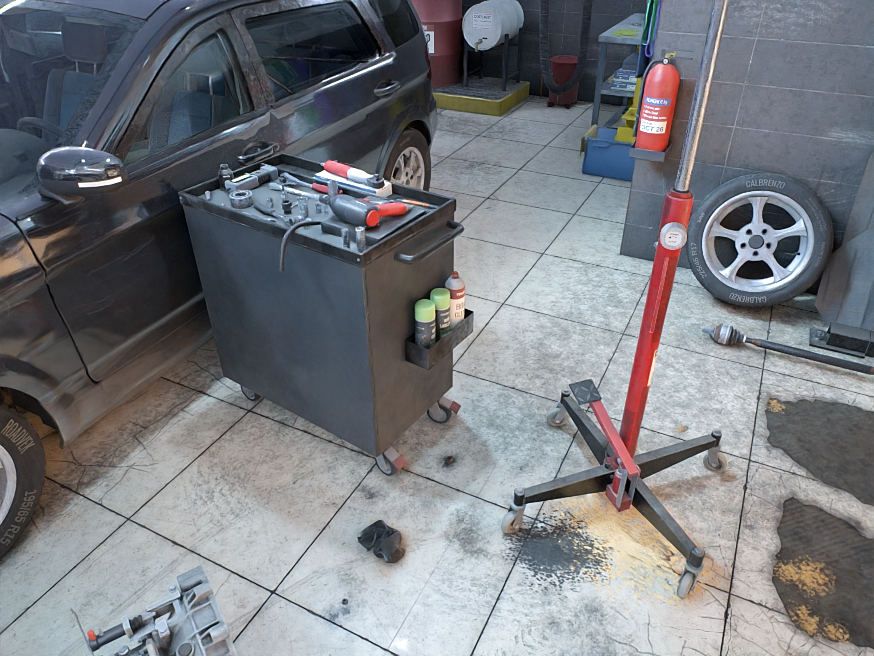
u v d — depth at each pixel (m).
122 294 2.122
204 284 2.305
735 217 3.289
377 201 2.008
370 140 3.225
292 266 1.955
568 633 1.806
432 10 5.903
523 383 2.723
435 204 2.110
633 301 3.260
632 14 5.782
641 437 2.450
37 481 2.040
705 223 3.083
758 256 3.028
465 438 2.451
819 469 2.315
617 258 3.641
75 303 1.981
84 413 2.143
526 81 6.465
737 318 3.125
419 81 3.592
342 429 2.219
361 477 2.291
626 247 3.638
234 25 2.473
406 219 1.934
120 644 1.787
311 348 2.100
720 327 2.907
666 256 1.678
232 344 2.389
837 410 2.576
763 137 3.050
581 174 4.720
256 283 2.110
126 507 2.186
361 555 2.022
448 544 2.054
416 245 1.963
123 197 2.075
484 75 6.681
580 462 2.345
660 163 3.324
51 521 2.139
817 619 1.840
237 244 2.070
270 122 2.608
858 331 2.886
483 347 2.939
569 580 1.944
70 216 1.934
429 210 1.999
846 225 3.076
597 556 2.014
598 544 2.050
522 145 5.265
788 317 3.129
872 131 2.844
